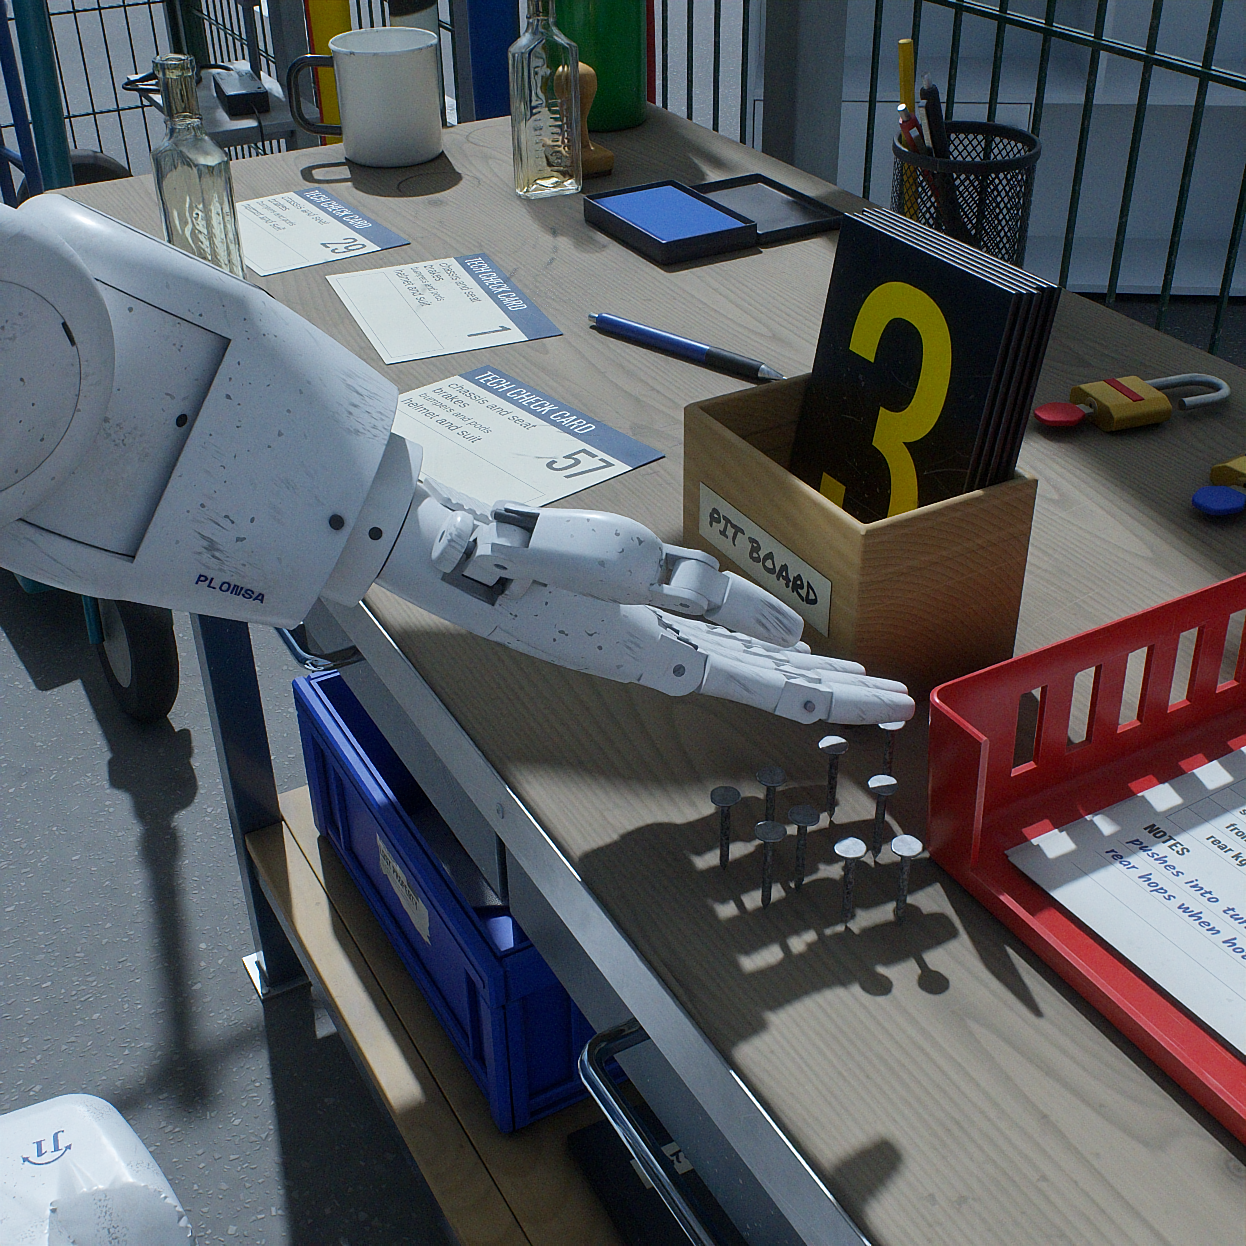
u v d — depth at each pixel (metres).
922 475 0.589
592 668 0.467
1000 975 0.478
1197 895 0.496
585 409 0.819
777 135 1.319
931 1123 0.432
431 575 0.453
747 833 0.535
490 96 1.417
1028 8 2.975
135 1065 1.457
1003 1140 0.427
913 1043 0.456
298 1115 1.406
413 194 1.125
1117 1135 0.427
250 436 0.430
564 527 0.418
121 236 0.410
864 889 0.511
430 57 1.155
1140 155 3.100
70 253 0.373
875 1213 0.408
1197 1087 0.431
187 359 0.423
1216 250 3.121
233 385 0.425
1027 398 0.558
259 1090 1.430
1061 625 0.640
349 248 1.030
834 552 0.556
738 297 0.948
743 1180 0.581
